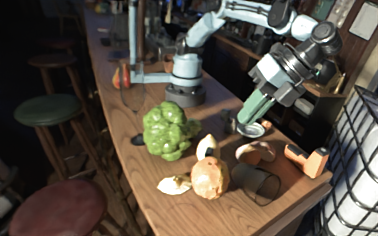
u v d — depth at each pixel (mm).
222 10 286
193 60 428
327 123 2112
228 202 377
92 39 417
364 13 1525
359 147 1187
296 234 1603
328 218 1395
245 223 367
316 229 1607
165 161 343
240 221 363
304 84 1566
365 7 1490
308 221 1772
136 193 258
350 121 1465
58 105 363
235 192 405
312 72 1636
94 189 364
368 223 1307
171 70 553
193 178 283
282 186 497
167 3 2025
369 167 1080
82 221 291
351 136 1440
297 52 259
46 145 358
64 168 549
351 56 1808
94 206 341
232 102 663
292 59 254
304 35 266
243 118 307
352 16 1594
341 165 1477
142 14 381
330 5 1608
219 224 332
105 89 330
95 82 1216
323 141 2391
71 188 301
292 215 487
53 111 336
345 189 1299
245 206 395
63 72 933
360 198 1154
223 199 375
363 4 1481
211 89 655
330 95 1710
